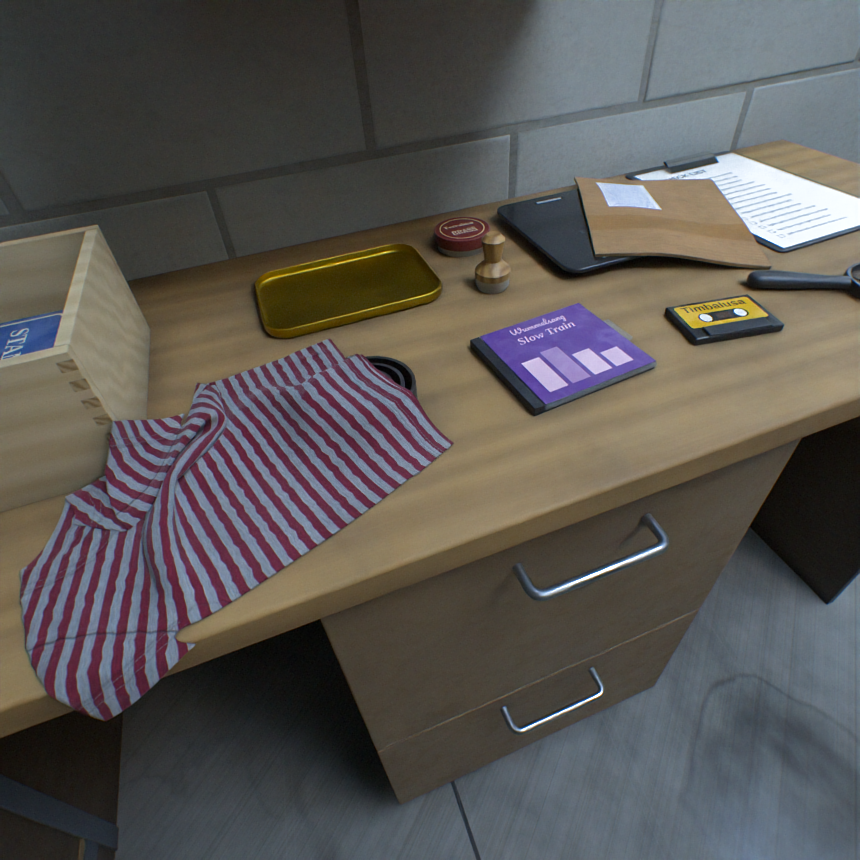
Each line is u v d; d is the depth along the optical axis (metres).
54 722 0.853
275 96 0.666
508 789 0.944
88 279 0.470
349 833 0.912
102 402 0.418
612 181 0.855
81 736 0.913
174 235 0.724
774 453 0.528
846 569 1.079
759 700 1.023
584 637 0.668
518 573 0.474
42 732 0.818
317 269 0.716
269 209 0.746
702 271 0.658
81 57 0.580
